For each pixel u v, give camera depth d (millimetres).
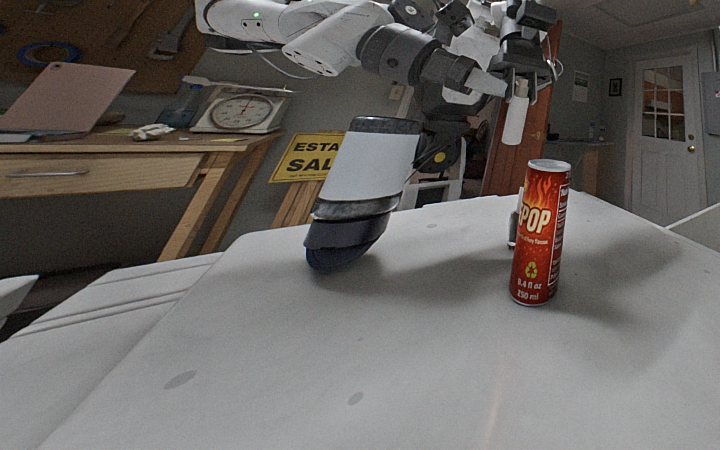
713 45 2408
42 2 983
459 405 136
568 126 2895
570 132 2900
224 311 176
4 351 157
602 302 226
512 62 407
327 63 303
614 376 161
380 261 248
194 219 869
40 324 175
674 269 292
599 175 3052
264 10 339
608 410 141
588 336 189
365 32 333
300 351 155
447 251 278
